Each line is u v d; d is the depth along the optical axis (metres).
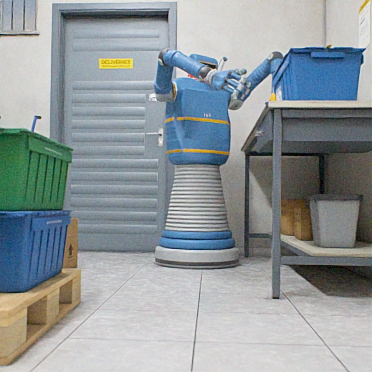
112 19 4.163
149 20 4.144
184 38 4.009
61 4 4.063
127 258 3.646
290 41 3.959
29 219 1.450
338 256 2.159
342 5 3.444
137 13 4.091
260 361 1.284
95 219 4.131
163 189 4.106
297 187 3.930
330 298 2.172
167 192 3.989
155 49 4.131
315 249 2.306
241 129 3.966
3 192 1.452
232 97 3.452
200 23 4.004
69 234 2.955
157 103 4.125
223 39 3.990
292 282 2.610
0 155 1.445
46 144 1.606
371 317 1.811
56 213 1.685
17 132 1.413
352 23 3.195
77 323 1.663
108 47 4.154
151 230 4.099
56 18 4.063
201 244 3.111
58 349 1.366
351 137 2.166
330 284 2.560
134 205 4.112
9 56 4.092
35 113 4.068
